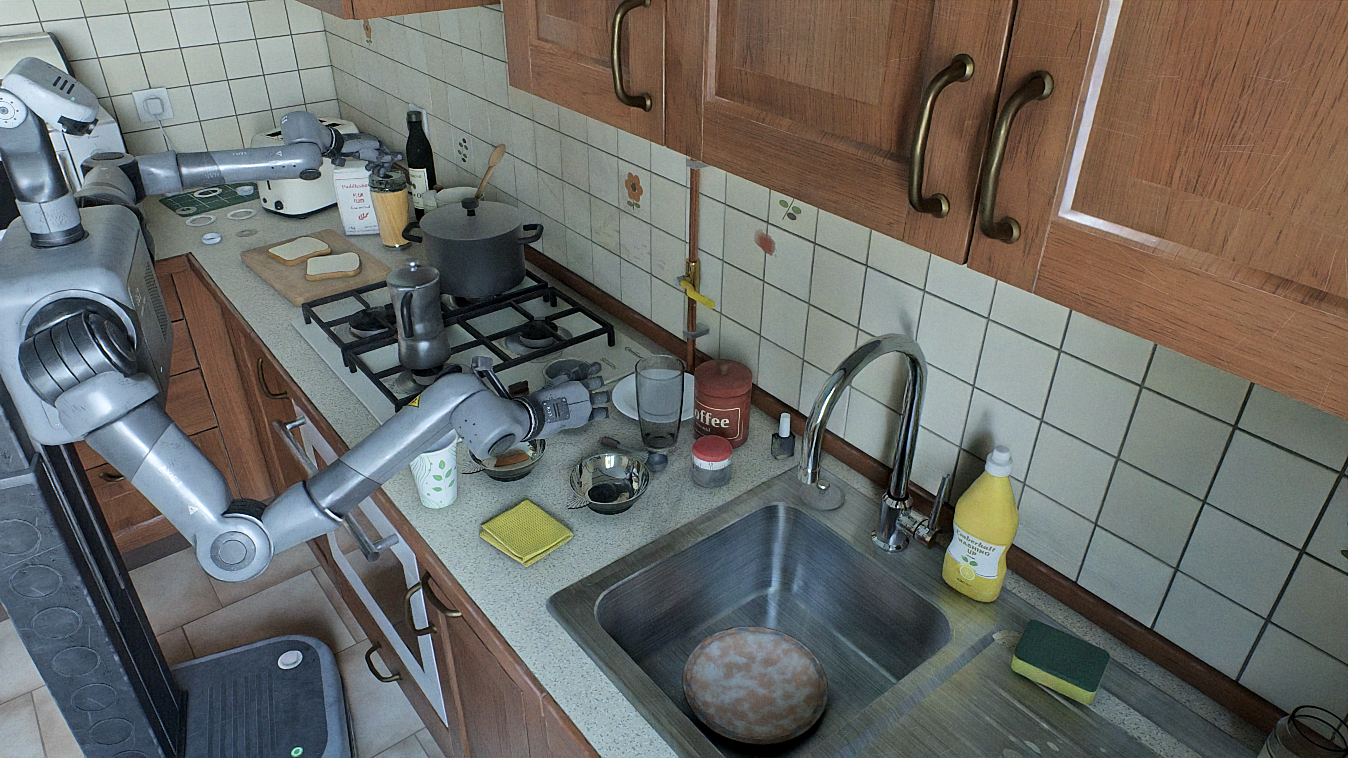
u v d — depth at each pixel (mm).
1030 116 646
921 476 1299
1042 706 1030
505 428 1168
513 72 1208
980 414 1177
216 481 1128
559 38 1106
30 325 1079
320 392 1576
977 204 711
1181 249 597
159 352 1281
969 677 1065
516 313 1823
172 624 2262
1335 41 491
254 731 1708
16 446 1227
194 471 1109
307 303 1757
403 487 1353
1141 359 977
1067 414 1073
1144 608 1075
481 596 1164
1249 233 560
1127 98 593
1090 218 642
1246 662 998
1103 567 1102
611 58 945
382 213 2043
